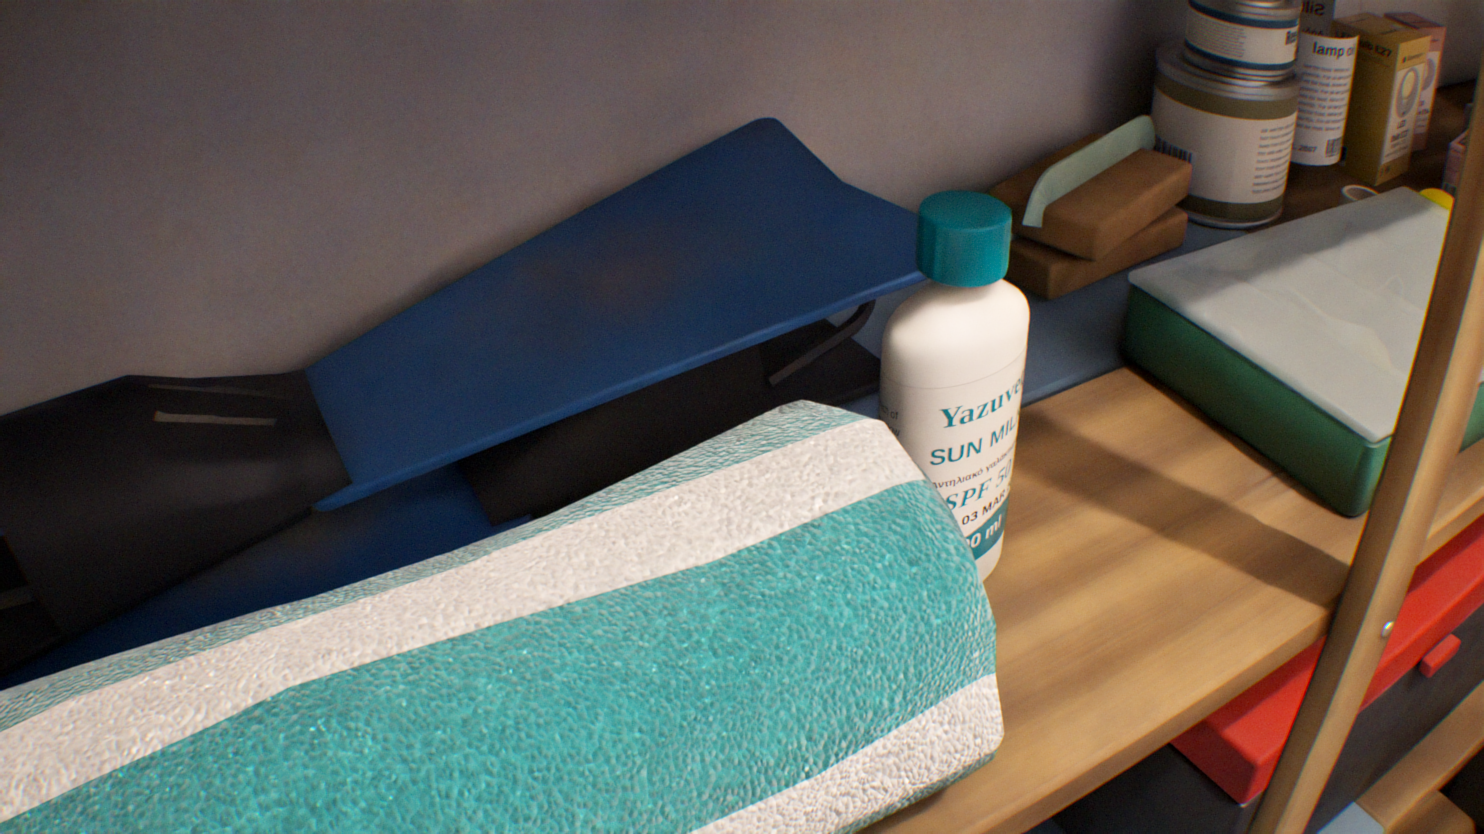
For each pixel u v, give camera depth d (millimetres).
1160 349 609
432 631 316
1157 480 552
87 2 465
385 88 563
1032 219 667
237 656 303
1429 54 846
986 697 372
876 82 711
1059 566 507
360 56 549
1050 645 469
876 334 664
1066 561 509
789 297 521
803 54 676
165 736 280
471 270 637
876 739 350
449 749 296
